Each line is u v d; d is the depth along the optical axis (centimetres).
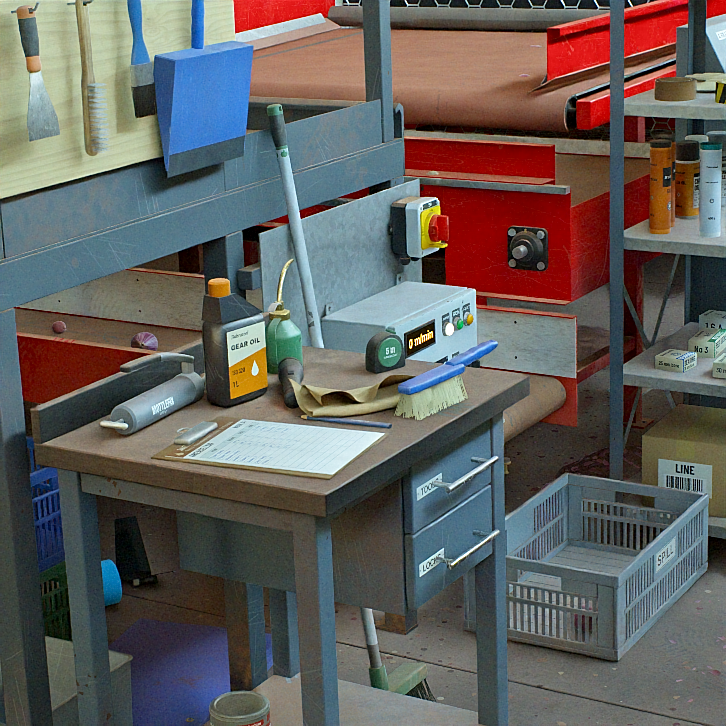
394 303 387.9
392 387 318.2
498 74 618.9
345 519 313.4
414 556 308.2
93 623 310.7
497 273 477.0
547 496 467.9
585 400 612.9
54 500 418.9
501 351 472.8
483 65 642.0
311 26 755.6
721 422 482.8
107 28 313.2
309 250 372.3
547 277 469.5
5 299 301.0
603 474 535.8
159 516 520.8
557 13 717.6
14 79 294.6
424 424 303.1
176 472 286.6
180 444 295.8
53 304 551.1
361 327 373.6
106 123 307.4
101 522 517.9
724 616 440.0
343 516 313.4
